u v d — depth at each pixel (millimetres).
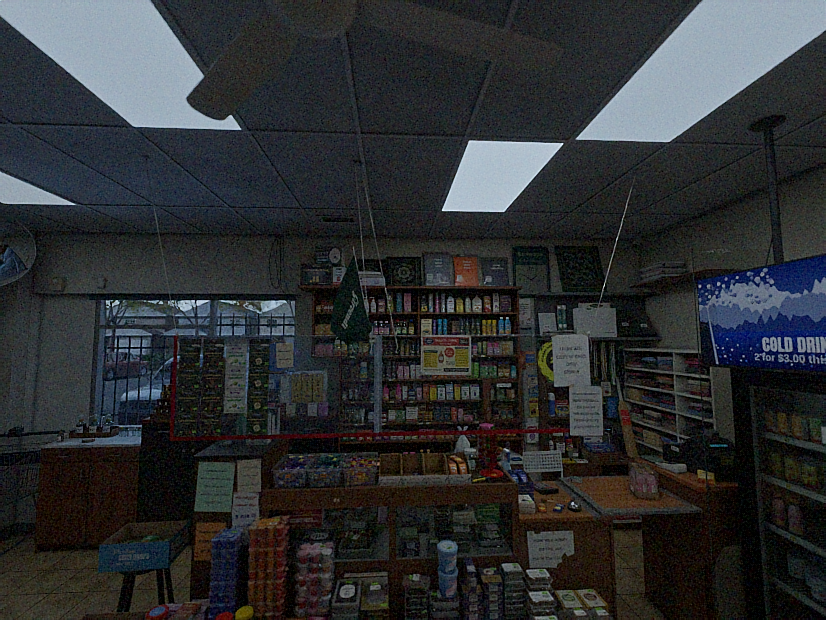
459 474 2245
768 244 2863
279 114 1917
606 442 4111
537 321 4185
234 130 2048
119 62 1545
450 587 2012
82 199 3056
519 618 2054
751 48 1486
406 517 2262
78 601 2738
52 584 2931
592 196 3040
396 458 2420
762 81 1690
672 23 1368
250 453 2157
